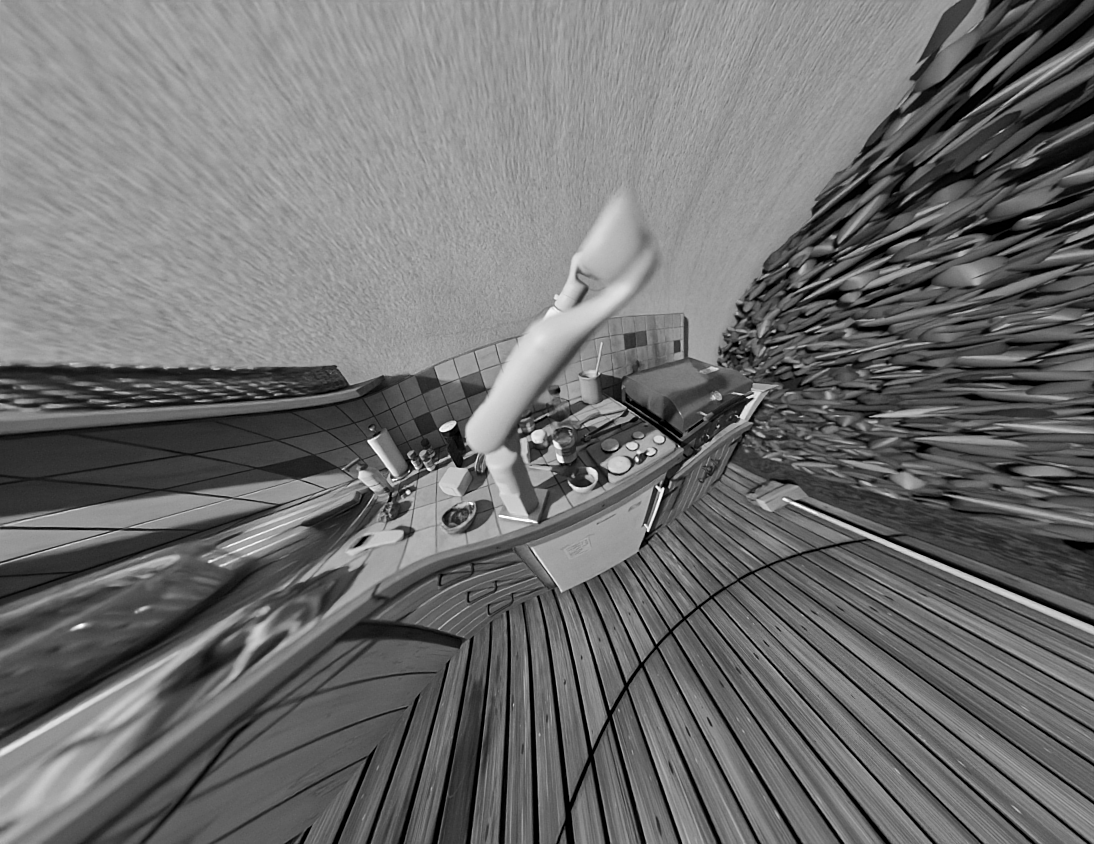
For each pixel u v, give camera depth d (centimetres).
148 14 52.4
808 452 135.2
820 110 100.0
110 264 58.6
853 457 132.1
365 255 61.2
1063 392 105.2
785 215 116.1
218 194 56.4
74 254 58.1
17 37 52.3
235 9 53.0
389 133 57.5
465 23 58.4
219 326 62.7
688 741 74.7
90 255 58.1
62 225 56.9
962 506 123.8
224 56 53.4
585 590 101.2
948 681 87.7
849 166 117.4
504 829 74.3
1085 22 102.6
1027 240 102.1
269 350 65.4
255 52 53.7
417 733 85.8
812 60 91.6
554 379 36.6
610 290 28.8
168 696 44.4
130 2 52.1
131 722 43.7
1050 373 103.2
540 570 84.2
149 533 79.6
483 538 54.7
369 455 86.6
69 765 43.0
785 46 86.4
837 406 122.3
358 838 81.6
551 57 63.7
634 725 75.8
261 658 45.4
